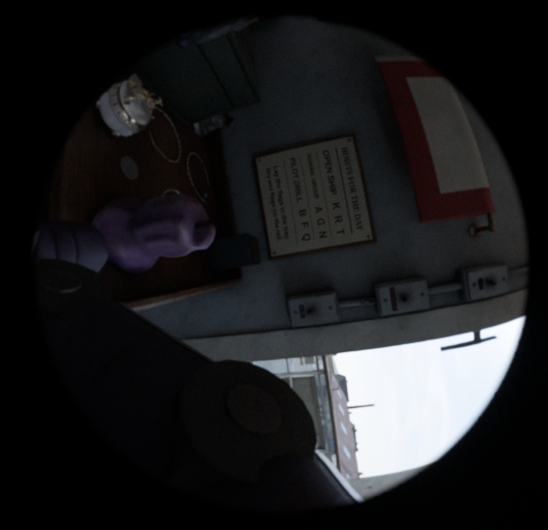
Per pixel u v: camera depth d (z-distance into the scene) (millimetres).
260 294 548
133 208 226
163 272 320
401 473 846
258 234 548
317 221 511
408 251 486
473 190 389
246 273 554
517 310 429
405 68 406
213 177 555
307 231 516
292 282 534
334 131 512
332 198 505
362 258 505
